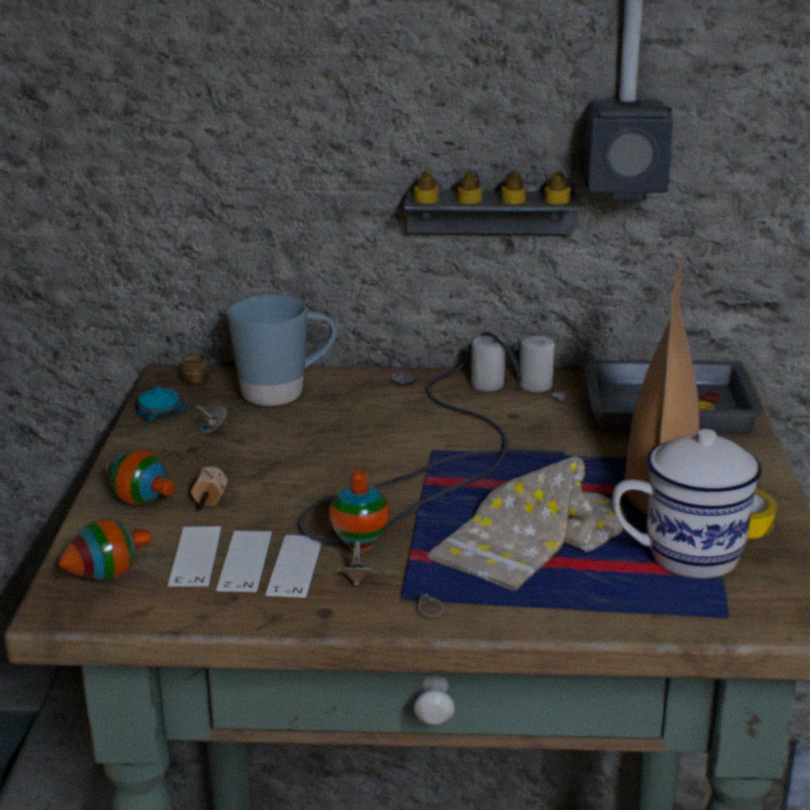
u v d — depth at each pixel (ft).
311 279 4.679
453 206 4.344
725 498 3.398
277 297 4.543
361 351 4.784
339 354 4.799
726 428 4.278
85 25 4.339
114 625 3.381
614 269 4.606
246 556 3.659
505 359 4.772
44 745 4.962
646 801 5.233
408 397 4.548
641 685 3.566
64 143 4.508
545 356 4.519
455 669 3.336
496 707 3.618
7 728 5.191
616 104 4.265
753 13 4.230
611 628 3.352
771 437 4.265
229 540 3.738
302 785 5.698
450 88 4.380
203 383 4.661
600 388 4.576
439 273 4.656
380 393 4.578
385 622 3.383
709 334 4.699
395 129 4.438
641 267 4.600
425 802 5.699
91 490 3.996
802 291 4.621
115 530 3.498
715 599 3.451
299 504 3.912
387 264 4.649
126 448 4.234
